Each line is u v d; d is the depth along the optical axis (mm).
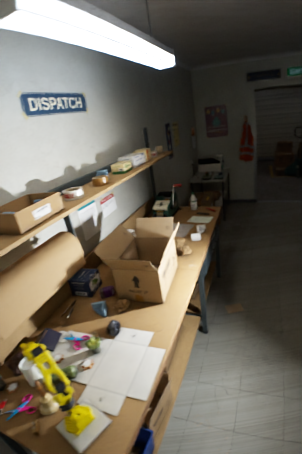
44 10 585
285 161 6654
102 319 1360
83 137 1748
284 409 1520
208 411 1610
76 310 1458
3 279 944
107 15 861
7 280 947
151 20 1943
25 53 1252
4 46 1129
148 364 1059
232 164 4877
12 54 1178
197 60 3875
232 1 1703
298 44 3260
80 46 1666
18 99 1240
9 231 986
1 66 1128
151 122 2848
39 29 662
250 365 1881
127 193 2353
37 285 1038
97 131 1899
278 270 2920
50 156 1470
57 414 891
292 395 1595
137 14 1777
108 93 2021
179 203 3909
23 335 1262
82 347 1192
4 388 1012
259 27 2406
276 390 1655
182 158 4022
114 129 2123
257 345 2039
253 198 5002
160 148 2505
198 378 1855
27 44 1257
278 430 1405
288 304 2401
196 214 2549
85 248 1792
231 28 2385
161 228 1679
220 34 2569
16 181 1258
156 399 1552
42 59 1365
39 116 1378
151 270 1329
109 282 1674
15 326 927
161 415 1393
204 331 2242
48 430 833
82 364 1089
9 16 534
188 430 1513
